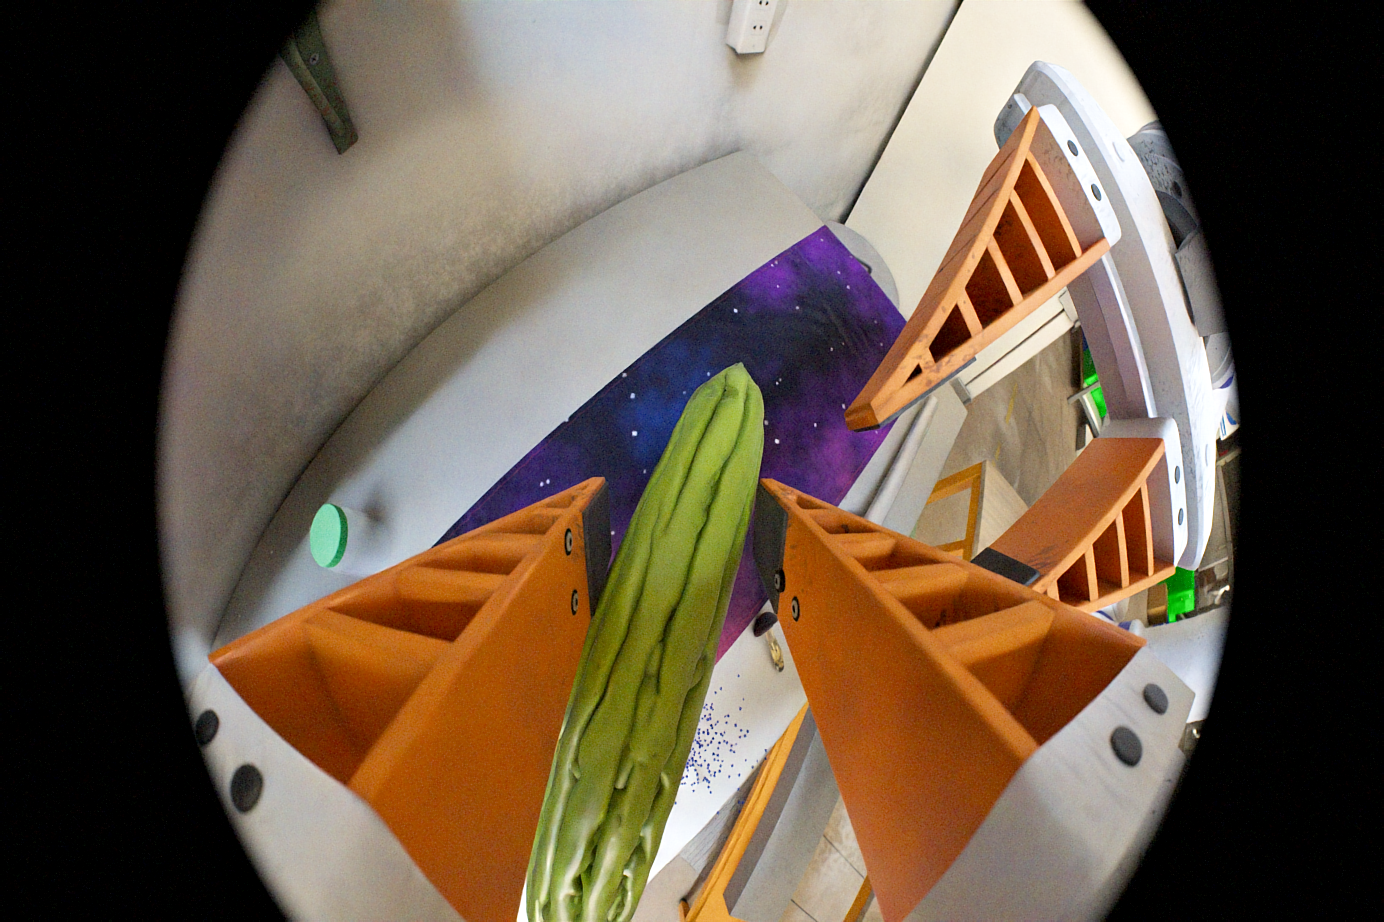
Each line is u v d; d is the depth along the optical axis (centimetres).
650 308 46.5
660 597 7.5
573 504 7.2
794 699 36.8
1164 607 160.6
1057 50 28.6
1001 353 103.5
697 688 7.6
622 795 6.1
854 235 89.9
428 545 33.7
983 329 5.3
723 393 10.2
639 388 43.0
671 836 30.7
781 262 53.4
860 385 49.7
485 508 36.1
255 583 24.8
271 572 26.4
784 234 55.7
